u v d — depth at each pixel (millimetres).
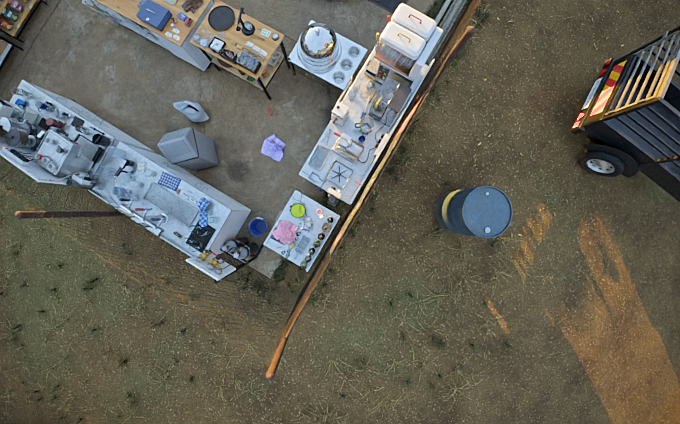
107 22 4053
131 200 2659
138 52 4032
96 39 4044
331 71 3522
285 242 3038
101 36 4045
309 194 3947
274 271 3875
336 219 3008
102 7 3505
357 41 4025
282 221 3056
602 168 3728
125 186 3055
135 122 3993
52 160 2686
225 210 3042
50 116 3089
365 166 3095
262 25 3260
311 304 3868
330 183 3086
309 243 3047
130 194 2926
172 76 4016
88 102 4008
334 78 3612
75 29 4052
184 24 3206
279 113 3990
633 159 3271
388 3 4040
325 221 3055
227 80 4010
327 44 3227
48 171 2788
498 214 3076
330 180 3082
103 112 4001
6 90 4022
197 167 3791
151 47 4034
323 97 3996
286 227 3032
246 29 3176
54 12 4066
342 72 3518
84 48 4039
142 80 4016
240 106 3996
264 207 3943
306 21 4039
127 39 4041
